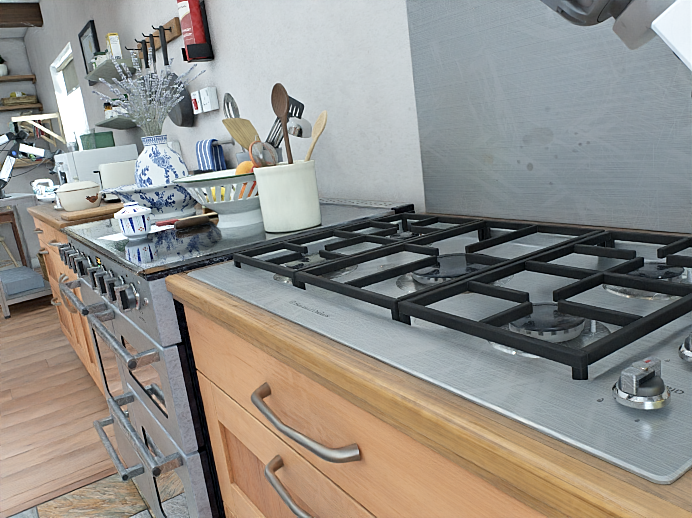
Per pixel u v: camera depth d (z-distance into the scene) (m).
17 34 6.100
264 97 1.921
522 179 1.107
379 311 0.761
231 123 1.294
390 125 1.407
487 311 0.709
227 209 1.388
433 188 1.324
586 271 0.678
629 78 0.892
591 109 0.956
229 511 1.131
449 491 0.492
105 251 1.300
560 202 1.048
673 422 0.389
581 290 0.640
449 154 1.256
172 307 1.078
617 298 0.694
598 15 0.291
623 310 0.655
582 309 0.568
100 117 4.037
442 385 0.487
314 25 1.580
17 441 2.479
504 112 1.106
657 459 0.353
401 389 0.496
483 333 0.548
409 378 0.515
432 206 1.341
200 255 1.097
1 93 6.228
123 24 3.066
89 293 1.739
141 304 1.145
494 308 0.716
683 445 0.363
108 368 1.926
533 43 1.019
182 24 2.125
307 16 1.598
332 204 1.568
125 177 2.855
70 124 5.465
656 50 0.849
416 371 0.517
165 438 1.260
